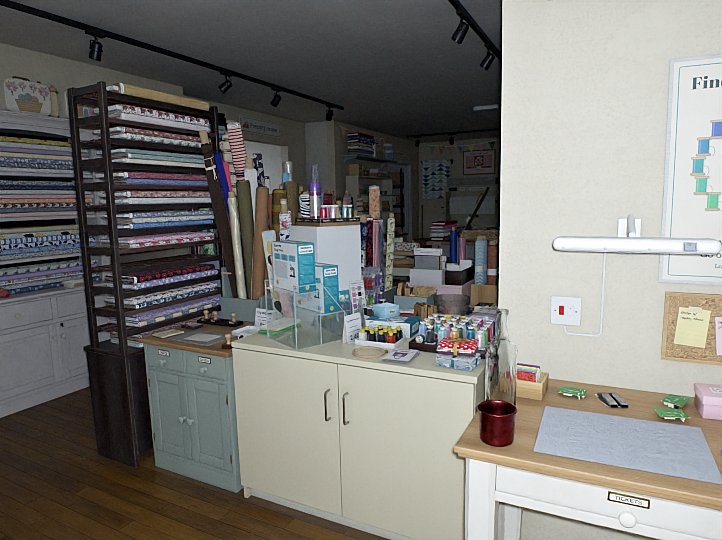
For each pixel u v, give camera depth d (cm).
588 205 142.3
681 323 134.3
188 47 352.0
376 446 189.0
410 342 198.6
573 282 146.9
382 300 274.6
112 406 257.0
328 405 196.7
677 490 92.1
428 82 473.7
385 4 283.3
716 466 99.0
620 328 142.6
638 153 134.7
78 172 243.3
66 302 355.0
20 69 339.1
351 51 371.6
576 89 139.6
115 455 261.8
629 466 100.4
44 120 341.4
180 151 294.0
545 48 141.8
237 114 576.9
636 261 138.5
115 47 346.3
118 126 241.4
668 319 135.7
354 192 698.0
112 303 261.1
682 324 134.2
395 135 849.4
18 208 335.2
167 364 241.7
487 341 192.0
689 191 129.7
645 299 138.7
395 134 836.8
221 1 273.4
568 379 151.2
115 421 257.6
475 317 217.1
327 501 203.6
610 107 136.3
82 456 267.5
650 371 140.4
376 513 193.1
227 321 269.8
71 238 369.9
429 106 594.4
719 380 132.8
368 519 195.3
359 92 511.8
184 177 276.9
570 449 108.2
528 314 154.2
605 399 133.4
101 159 234.4
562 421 122.1
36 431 298.1
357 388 189.4
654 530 97.1
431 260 338.3
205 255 302.8
